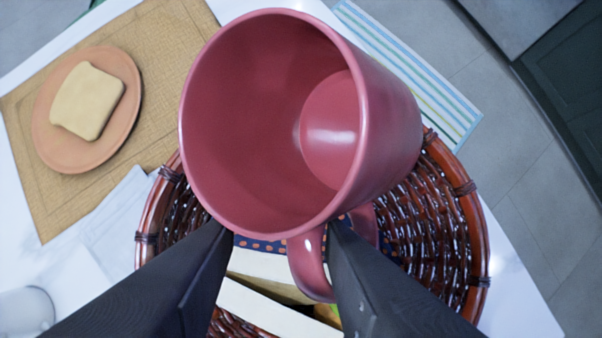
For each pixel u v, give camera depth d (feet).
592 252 4.315
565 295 4.149
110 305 0.185
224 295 0.964
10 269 1.200
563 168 4.606
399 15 5.023
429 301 0.229
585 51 3.322
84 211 1.278
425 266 1.105
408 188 1.140
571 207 4.467
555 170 4.589
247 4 1.531
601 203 4.466
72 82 1.312
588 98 3.619
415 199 1.132
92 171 1.316
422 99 4.698
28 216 1.259
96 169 1.319
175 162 0.840
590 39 3.183
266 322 0.958
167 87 1.412
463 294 0.891
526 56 4.264
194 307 0.240
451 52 4.924
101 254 1.223
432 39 4.956
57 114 1.283
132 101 1.359
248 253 1.068
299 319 0.982
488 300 1.276
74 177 1.306
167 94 1.405
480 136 4.635
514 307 1.270
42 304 1.099
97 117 1.287
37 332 1.044
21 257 1.215
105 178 1.313
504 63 4.954
